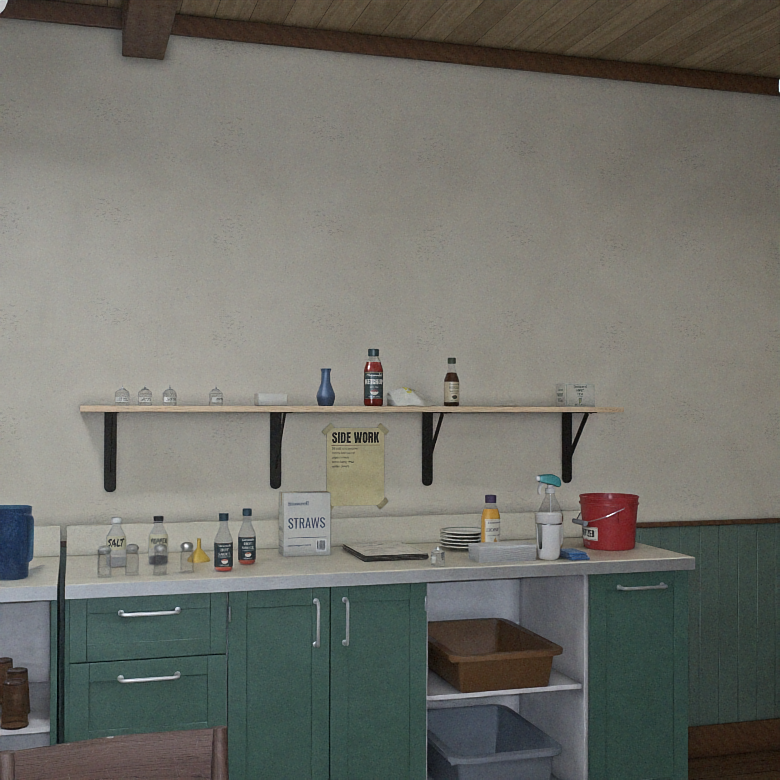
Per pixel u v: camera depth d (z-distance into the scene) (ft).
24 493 11.440
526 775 11.126
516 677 11.112
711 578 13.863
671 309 13.730
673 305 13.738
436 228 12.813
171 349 11.899
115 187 11.737
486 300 12.992
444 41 12.763
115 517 10.755
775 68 13.744
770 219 14.170
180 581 9.965
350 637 10.531
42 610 11.382
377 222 12.601
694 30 12.353
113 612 9.859
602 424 13.433
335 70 12.467
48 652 11.396
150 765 6.055
